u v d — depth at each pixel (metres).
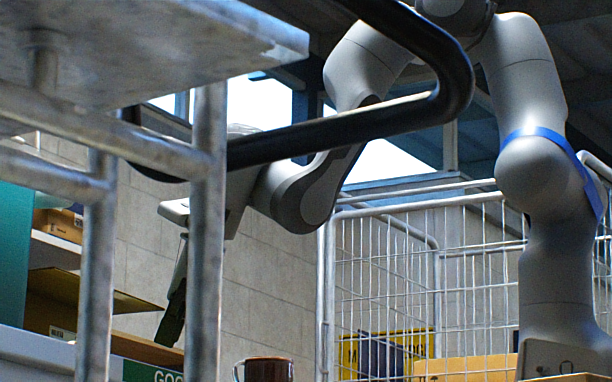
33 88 1.095
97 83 1.202
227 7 1.095
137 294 6.337
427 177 7.479
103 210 1.276
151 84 1.202
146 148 1.159
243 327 6.986
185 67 1.166
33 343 1.999
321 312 4.044
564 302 2.429
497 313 7.609
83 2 1.053
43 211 5.224
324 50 8.033
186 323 1.185
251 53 1.137
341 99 2.603
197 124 1.223
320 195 2.544
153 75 1.184
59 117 1.098
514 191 2.431
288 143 1.398
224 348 6.833
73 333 2.604
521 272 2.476
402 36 1.271
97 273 1.261
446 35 1.274
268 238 7.264
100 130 1.125
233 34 1.103
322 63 7.980
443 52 1.269
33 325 2.509
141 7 1.059
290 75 7.725
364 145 2.602
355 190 7.666
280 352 7.230
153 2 1.051
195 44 1.122
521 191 2.425
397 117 1.328
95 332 1.249
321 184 2.547
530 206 2.448
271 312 7.206
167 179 1.489
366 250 7.556
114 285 6.213
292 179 2.542
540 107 2.520
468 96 1.291
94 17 1.078
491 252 4.612
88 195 1.268
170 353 5.990
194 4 1.069
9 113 1.071
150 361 6.160
